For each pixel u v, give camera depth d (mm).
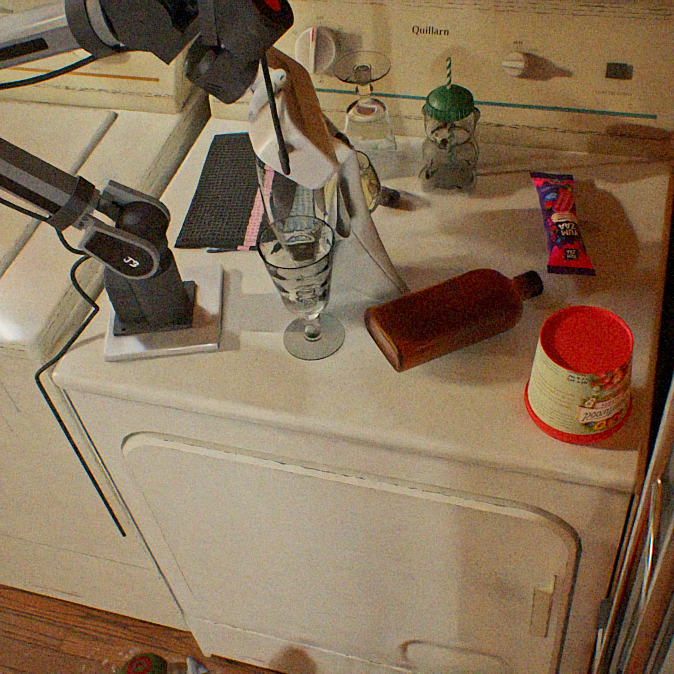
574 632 1272
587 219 1221
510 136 1330
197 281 1206
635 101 1261
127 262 1062
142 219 1066
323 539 1252
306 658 1655
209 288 1195
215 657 1838
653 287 1130
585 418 958
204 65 875
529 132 1317
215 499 1256
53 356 1225
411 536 1174
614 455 980
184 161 1400
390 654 1493
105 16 897
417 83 1342
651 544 547
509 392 1049
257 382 1098
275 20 839
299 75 996
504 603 1240
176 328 1152
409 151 1355
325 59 1350
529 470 995
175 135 1460
